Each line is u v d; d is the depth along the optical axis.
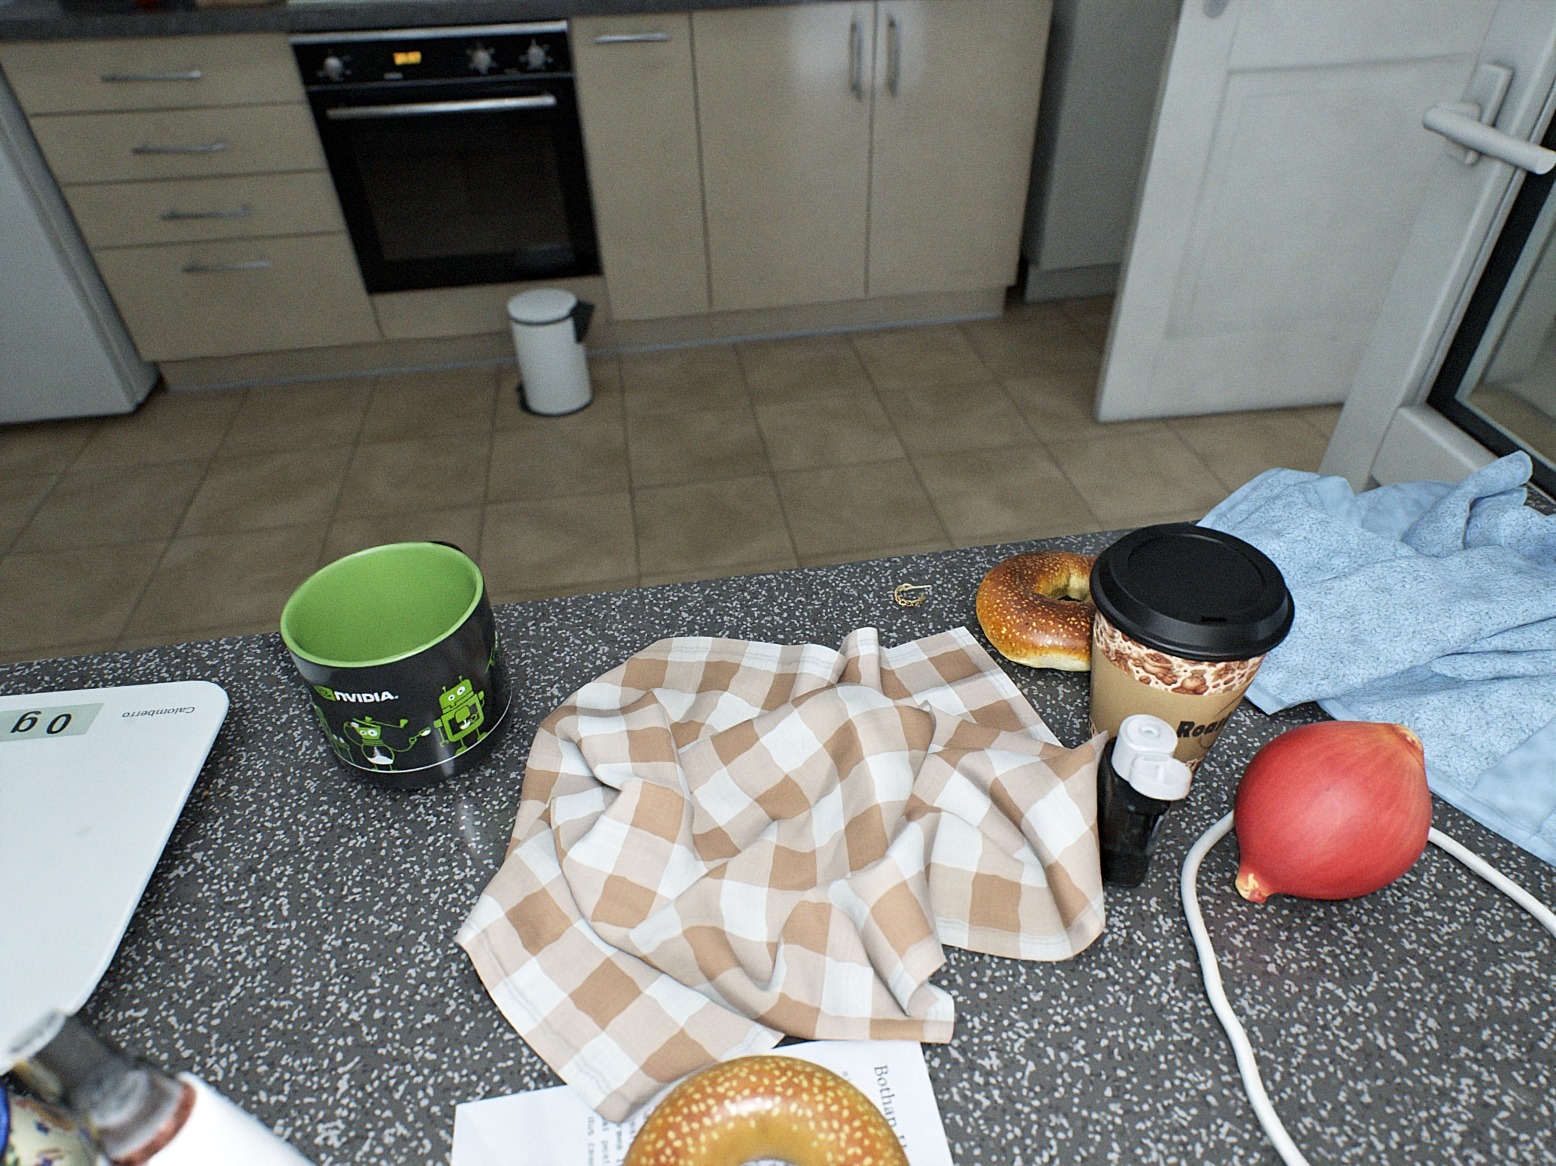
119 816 0.470
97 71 2.217
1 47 2.166
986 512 2.224
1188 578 0.436
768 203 2.626
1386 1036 0.395
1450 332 0.925
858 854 0.429
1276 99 2.061
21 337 2.419
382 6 2.191
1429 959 0.420
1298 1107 0.375
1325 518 0.575
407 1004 0.414
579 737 0.477
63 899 0.436
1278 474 0.660
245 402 2.693
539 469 2.404
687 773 0.487
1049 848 0.427
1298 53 2.007
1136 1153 0.364
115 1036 0.407
